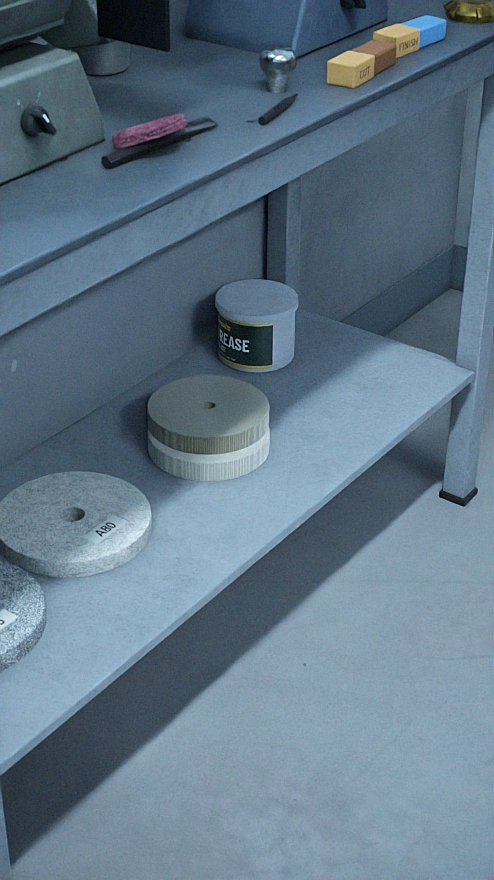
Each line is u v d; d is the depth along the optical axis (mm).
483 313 2109
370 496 2314
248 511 1842
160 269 2105
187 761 1803
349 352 2210
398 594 2097
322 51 1713
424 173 2713
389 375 2149
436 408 2085
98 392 2077
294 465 1935
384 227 2650
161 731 1848
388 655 1980
